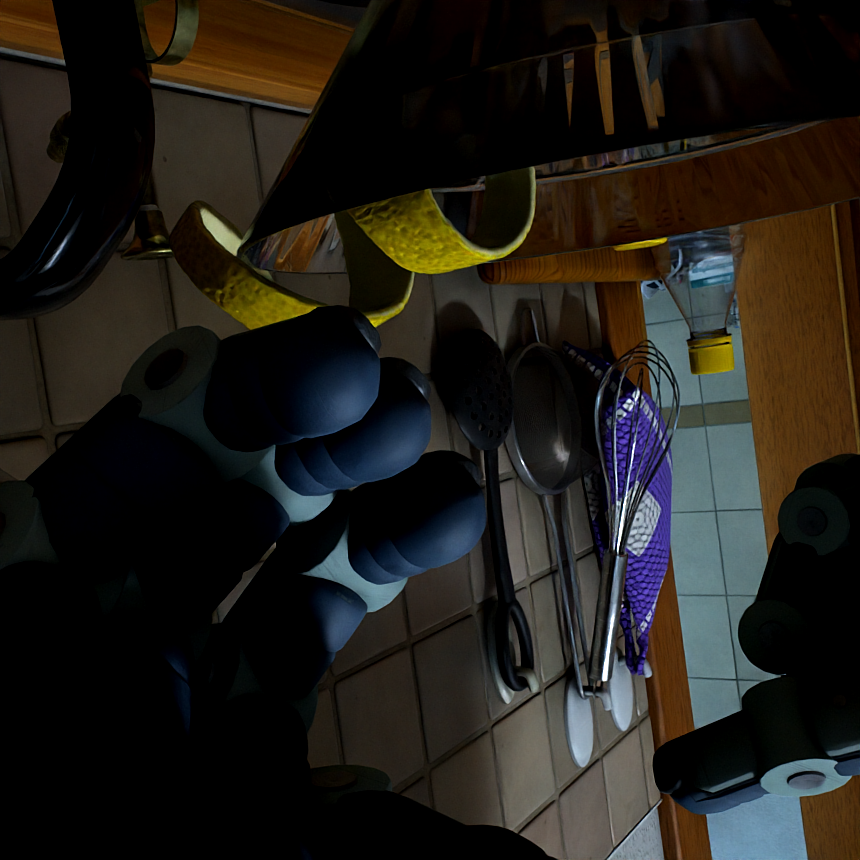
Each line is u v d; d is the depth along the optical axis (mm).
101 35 184
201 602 122
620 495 830
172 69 510
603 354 921
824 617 194
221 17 530
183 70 514
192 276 164
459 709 692
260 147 577
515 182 174
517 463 765
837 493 190
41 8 443
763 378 1772
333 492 127
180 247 166
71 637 101
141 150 195
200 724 125
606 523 850
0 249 443
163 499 108
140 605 120
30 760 90
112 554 108
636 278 894
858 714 172
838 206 1693
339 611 129
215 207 545
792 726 177
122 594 118
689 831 961
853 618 206
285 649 128
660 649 943
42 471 109
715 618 2674
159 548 120
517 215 173
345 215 184
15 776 89
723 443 2611
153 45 492
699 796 187
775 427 1771
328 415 104
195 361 109
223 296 162
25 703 94
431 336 699
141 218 305
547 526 810
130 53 192
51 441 456
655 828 940
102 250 198
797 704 179
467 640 706
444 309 715
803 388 1741
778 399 1764
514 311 794
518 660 759
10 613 99
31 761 90
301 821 120
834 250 1693
